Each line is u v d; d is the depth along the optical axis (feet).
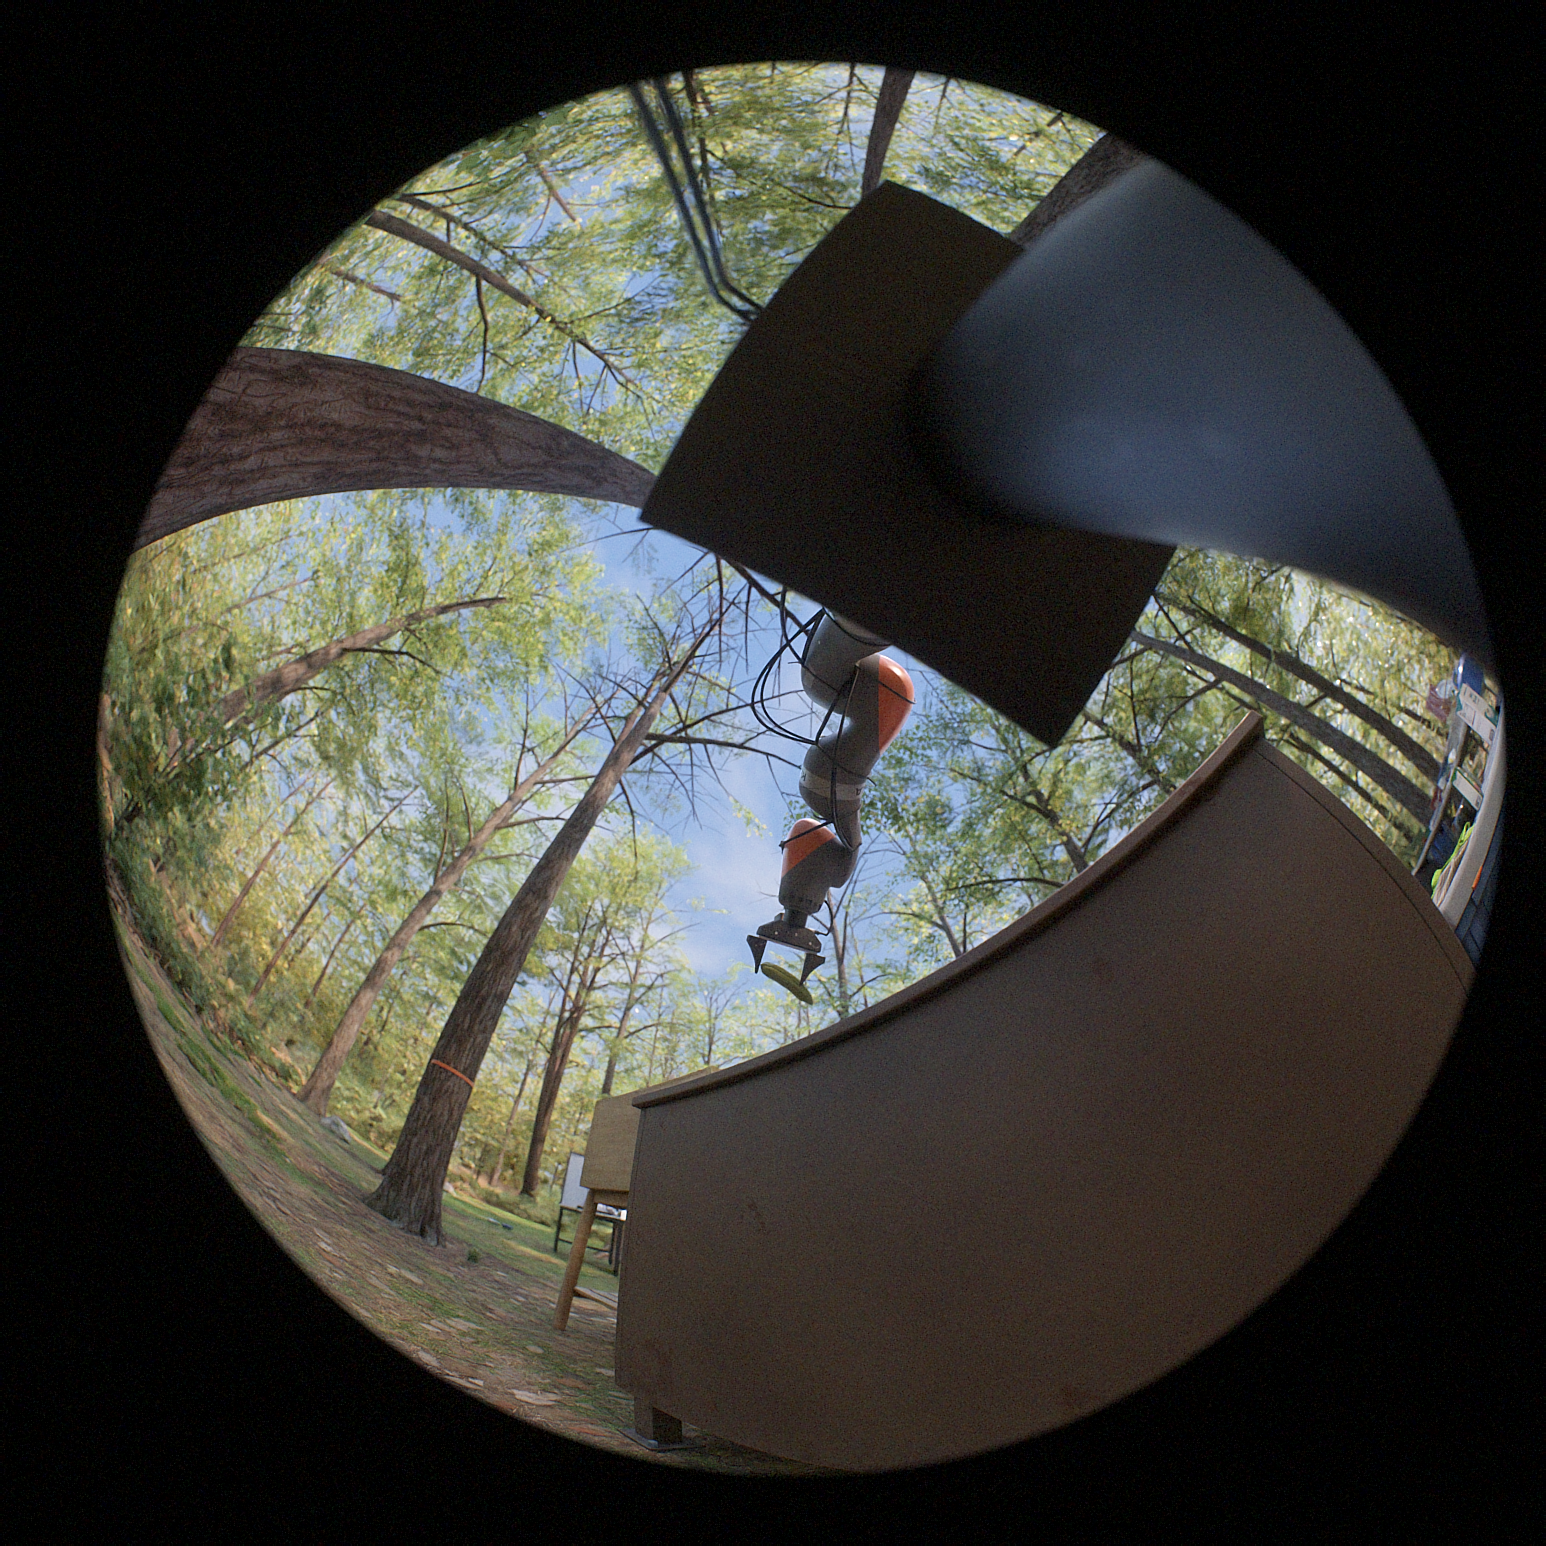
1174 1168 0.531
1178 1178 0.497
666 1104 2.237
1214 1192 0.371
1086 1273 0.436
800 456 0.709
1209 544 0.272
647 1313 0.923
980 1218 0.815
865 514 0.767
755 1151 1.592
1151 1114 0.718
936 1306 0.595
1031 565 0.807
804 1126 1.559
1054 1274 0.497
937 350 0.463
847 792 2.943
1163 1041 0.852
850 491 0.744
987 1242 0.726
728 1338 0.711
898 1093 1.415
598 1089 73.744
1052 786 44.270
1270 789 0.972
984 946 1.587
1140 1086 0.811
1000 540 0.784
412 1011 40.013
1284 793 0.911
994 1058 1.262
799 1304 0.802
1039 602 0.845
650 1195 1.678
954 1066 1.349
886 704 2.711
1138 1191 0.558
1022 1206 0.767
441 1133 4.419
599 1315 2.280
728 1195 1.449
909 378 0.623
